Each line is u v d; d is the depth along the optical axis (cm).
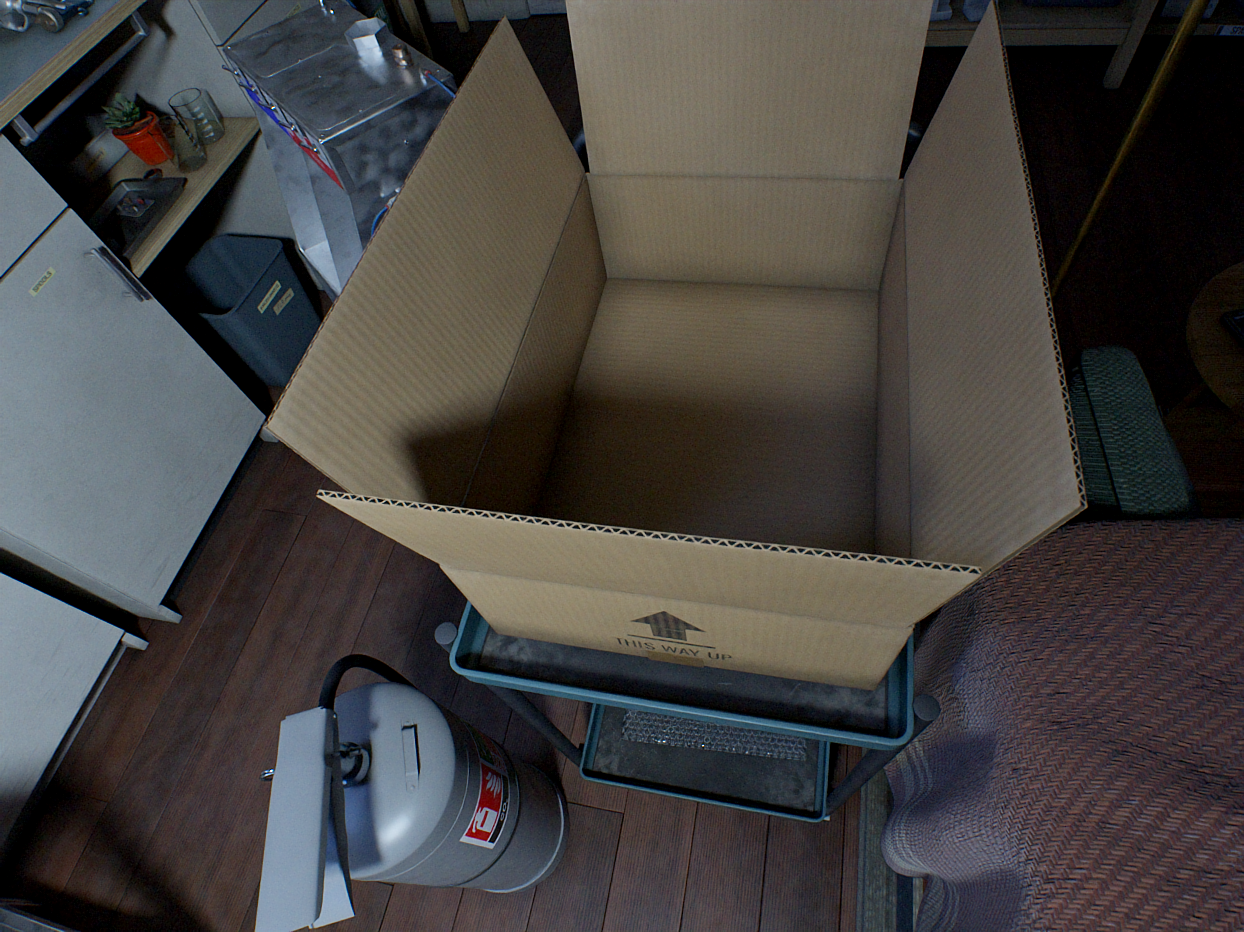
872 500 65.7
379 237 46.4
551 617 55.7
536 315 64.2
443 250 52.3
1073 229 188.5
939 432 46.2
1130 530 48.6
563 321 72.0
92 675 137.3
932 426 47.5
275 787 60.3
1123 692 44.1
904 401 54.9
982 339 42.7
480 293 56.3
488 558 43.4
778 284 82.3
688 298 83.0
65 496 124.2
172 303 173.1
